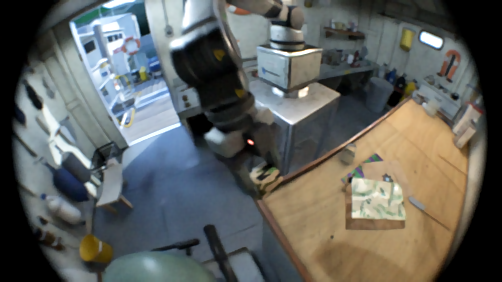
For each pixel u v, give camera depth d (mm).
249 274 876
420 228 262
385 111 2218
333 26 2122
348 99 2507
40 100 685
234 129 208
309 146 1795
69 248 610
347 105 2369
